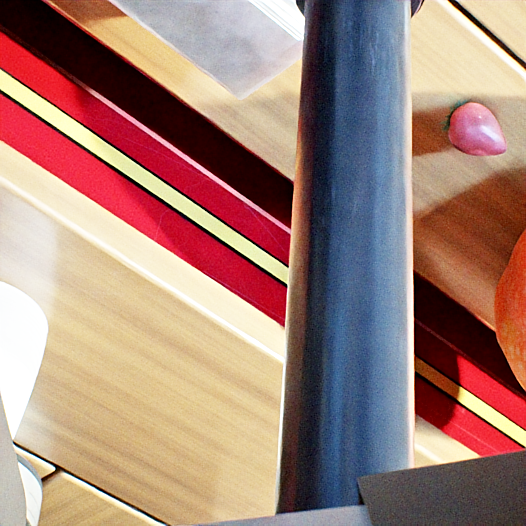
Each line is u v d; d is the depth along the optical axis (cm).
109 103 70.7
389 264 31.3
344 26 35.8
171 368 70.5
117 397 72.6
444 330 83.9
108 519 81.6
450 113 65.3
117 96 71.5
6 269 65.6
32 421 74.6
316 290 30.8
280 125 68.1
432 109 66.8
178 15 56.3
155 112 73.1
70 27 71.2
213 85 66.4
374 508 7.0
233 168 75.9
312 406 28.9
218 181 74.3
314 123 34.2
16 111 65.7
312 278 31.1
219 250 72.0
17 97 66.0
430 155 69.0
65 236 63.6
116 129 70.3
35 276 65.8
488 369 85.5
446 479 7.3
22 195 61.9
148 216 69.2
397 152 33.6
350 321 30.0
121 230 65.3
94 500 80.1
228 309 68.4
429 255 74.4
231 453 75.9
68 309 67.5
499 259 74.4
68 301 67.0
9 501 14.5
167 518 81.2
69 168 66.6
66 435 75.4
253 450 75.5
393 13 36.5
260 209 75.9
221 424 73.9
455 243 73.6
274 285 74.0
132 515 81.1
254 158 77.7
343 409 28.6
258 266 73.6
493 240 73.3
